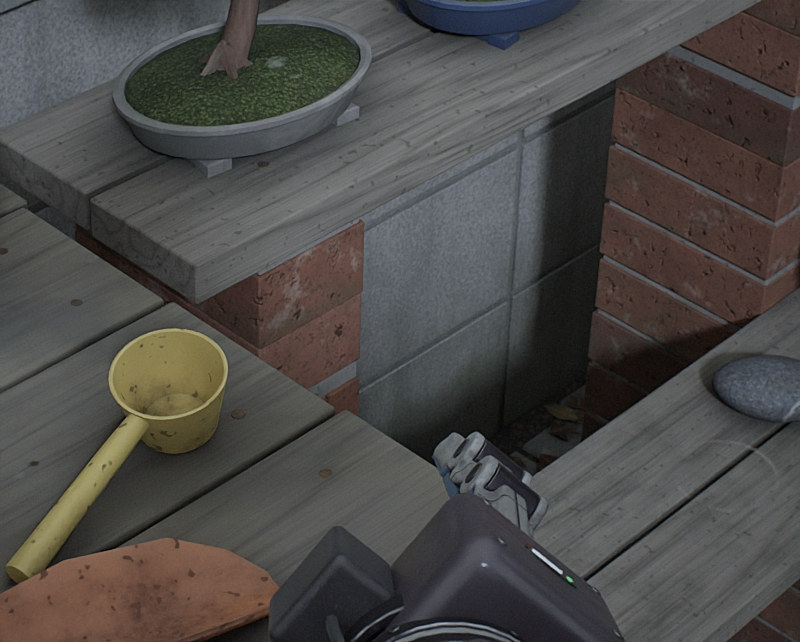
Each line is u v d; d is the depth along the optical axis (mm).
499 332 2244
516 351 2289
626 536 1581
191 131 1268
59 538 936
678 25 1487
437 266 2100
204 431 1000
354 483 991
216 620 896
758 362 1699
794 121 1713
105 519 970
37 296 1122
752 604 1525
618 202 1911
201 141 1277
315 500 980
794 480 1632
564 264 2287
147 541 957
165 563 920
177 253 1224
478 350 2229
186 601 912
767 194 1763
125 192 1280
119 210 1263
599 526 1591
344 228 1321
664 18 1474
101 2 1601
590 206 2269
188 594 914
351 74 1332
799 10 1651
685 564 1552
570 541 1577
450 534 540
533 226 2201
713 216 1824
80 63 1614
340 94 1305
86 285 1131
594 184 2255
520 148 2122
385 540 956
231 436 1022
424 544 557
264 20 1391
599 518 1599
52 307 1114
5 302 1118
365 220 1977
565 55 1426
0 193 1211
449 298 2142
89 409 1040
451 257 2111
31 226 1180
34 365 1071
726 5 1525
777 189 1751
